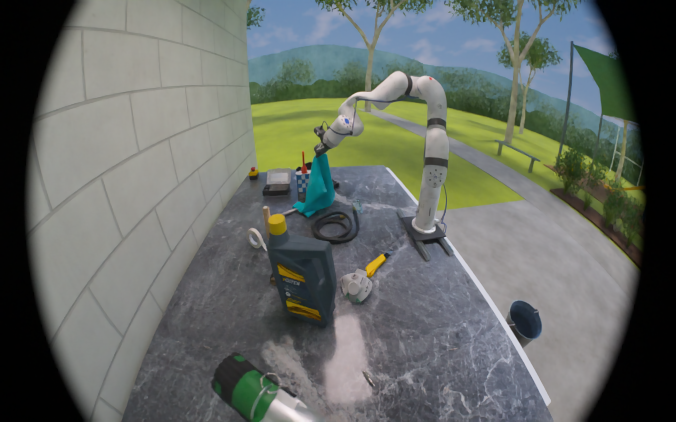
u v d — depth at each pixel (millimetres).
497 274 1520
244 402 189
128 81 381
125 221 419
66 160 179
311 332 535
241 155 1651
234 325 530
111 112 331
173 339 439
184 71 723
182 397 309
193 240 860
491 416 261
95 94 250
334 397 381
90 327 205
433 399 347
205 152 1017
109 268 326
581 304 874
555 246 1653
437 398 346
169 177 683
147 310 465
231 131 1413
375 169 1653
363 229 963
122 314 343
